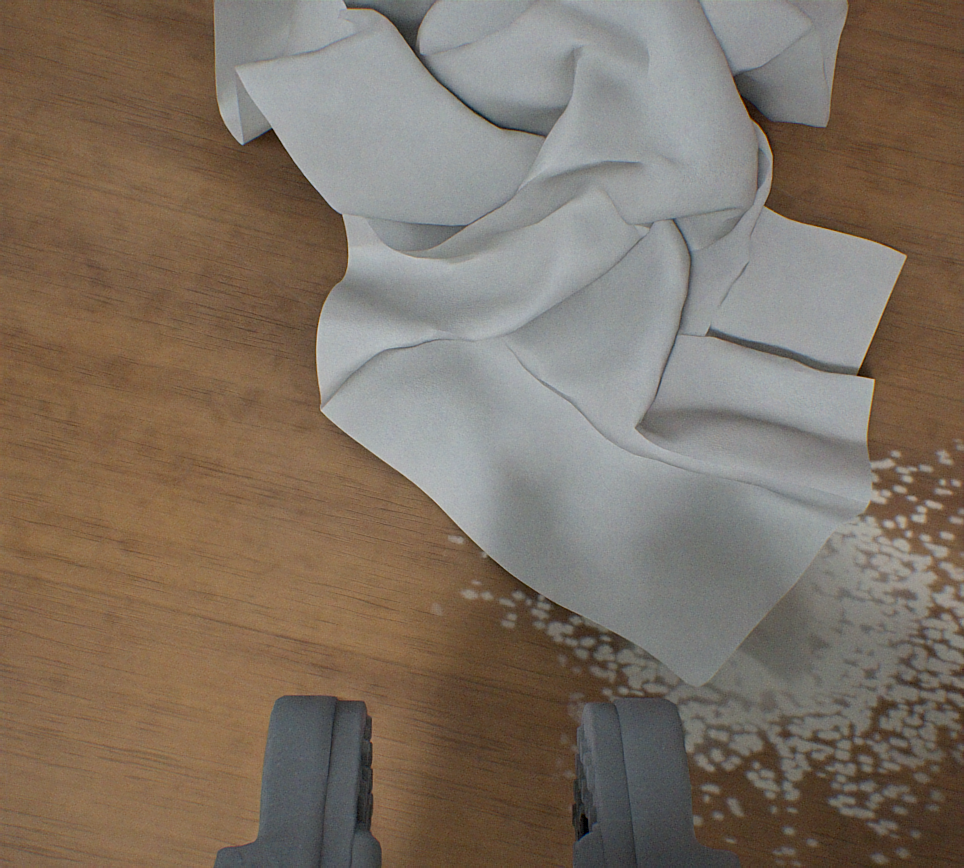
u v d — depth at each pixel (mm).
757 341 379
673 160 326
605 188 338
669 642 338
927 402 379
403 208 356
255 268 375
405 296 363
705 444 336
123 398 362
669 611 343
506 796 343
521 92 336
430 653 351
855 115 401
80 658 344
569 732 349
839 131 399
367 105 338
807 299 381
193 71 388
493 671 351
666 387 360
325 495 360
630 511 361
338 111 339
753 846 345
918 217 394
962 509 372
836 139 398
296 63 337
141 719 342
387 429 360
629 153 322
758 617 343
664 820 178
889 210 394
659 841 175
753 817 347
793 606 361
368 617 352
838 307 378
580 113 318
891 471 373
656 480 364
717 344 363
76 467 357
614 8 328
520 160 351
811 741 353
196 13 393
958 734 356
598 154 319
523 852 340
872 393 355
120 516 354
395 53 337
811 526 356
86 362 364
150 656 346
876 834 348
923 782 352
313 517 358
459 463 358
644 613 344
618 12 328
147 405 362
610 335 355
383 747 344
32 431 358
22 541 351
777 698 355
